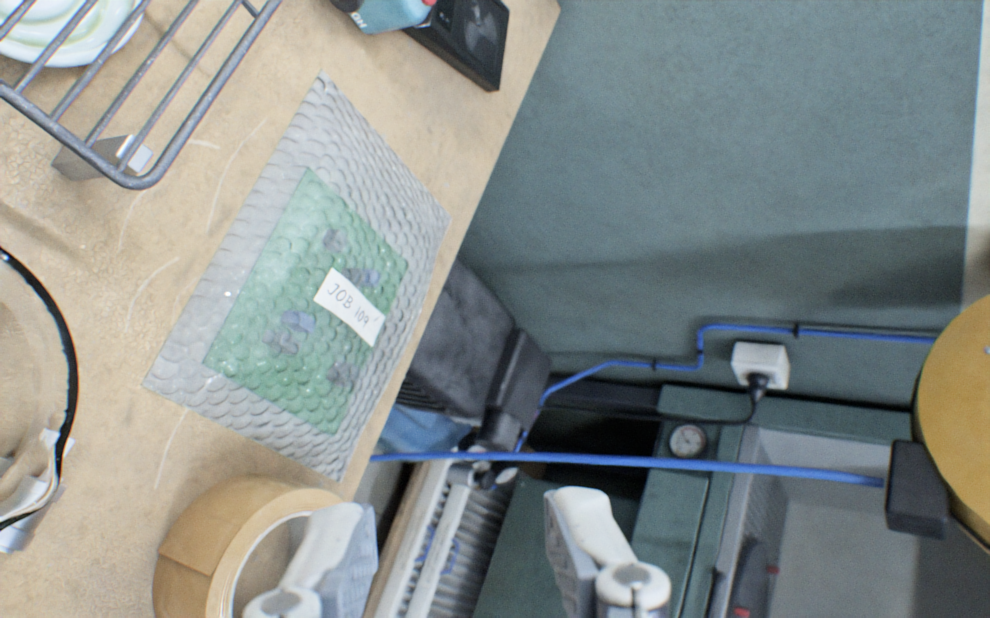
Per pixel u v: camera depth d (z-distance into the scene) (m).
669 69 0.700
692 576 1.175
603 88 0.754
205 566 0.335
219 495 0.371
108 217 0.327
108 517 0.334
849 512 1.677
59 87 0.305
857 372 1.124
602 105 0.778
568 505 0.141
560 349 1.452
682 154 0.805
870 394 1.177
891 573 1.570
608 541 0.126
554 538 0.137
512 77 0.609
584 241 1.046
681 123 0.762
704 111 0.735
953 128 0.647
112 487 0.335
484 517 1.765
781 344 1.126
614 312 1.221
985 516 0.612
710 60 0.673
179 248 0.358
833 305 0.977
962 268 0.816
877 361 1.072
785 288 0.979
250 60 0.387
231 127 0.379
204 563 0.337
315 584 0.117
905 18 0.567
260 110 0.394
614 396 1.463
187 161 0.359
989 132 0.637
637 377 1.450
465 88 0.553
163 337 0.354
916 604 1.517
